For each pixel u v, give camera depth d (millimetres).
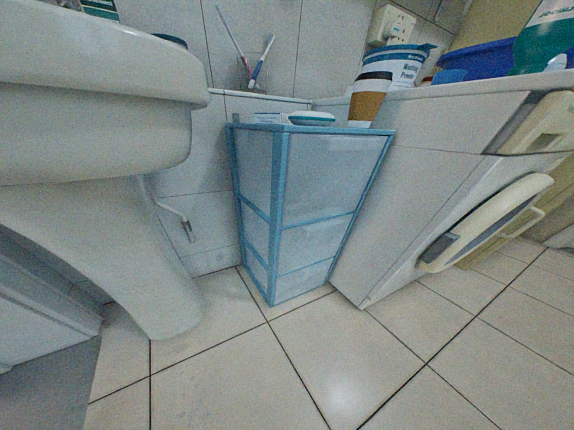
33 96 133
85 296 611
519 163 350
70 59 122
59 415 424
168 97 171
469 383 513
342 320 667
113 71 136
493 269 955
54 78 124
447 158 340
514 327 669
